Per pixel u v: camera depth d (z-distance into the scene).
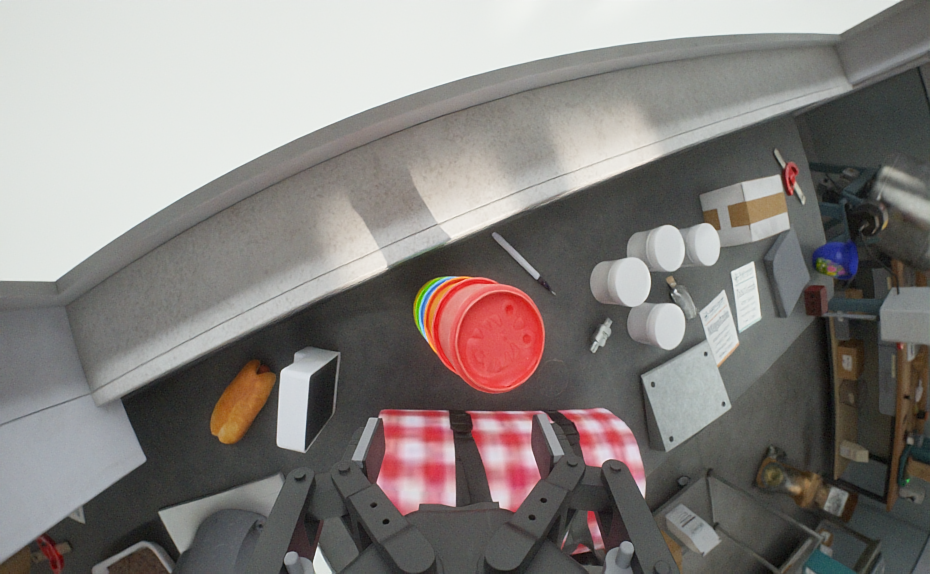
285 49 0.198
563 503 0.103
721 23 0.395
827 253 0.689
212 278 0.333
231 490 0.461
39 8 0.069
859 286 1.809
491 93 0.377
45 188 0.154
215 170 0.288
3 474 0.147
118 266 0.298
